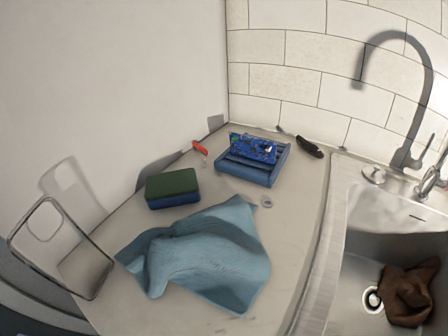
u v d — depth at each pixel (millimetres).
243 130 529
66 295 341
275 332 143
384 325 233
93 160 232
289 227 260
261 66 421
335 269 193
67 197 201
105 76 200
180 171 326
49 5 71
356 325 264
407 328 191
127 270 205
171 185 296
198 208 298
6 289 144
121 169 287
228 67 468
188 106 394
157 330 145
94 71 181
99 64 183
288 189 325
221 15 354
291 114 464
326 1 231
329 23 264
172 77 319
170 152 393
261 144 330
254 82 460
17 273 196
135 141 298
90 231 250
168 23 247
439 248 238
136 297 176
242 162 361
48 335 244
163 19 234
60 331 299
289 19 304
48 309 256
